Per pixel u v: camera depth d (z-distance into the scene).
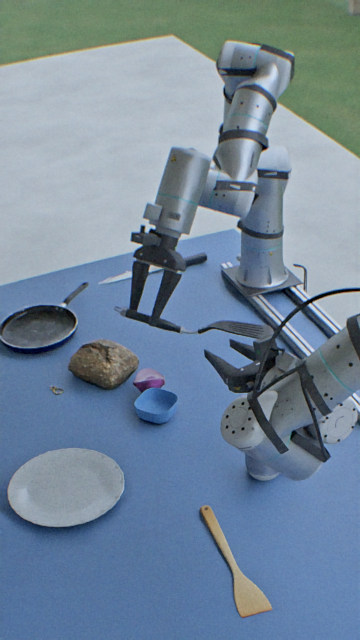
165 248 2.230
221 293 2.999
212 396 2.618
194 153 2.165
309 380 1.770
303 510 2.297
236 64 2.351
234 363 2.726
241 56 2.342
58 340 2.812
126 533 2.250
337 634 2.027
